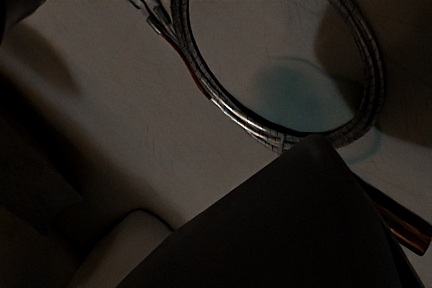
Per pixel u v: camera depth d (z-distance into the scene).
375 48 0.218
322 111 0.263
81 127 0.410
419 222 0.277
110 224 0.506
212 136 0.327
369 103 0.236
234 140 0.318
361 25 0.215
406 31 0.209
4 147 0.424
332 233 0.106
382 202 0.283
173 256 0.149
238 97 0.291
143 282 0.149
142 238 0.425
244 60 0.271
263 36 0.253
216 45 0.274
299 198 0.122
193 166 0.360
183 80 0.307
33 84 0.408
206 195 0.376
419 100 0.228
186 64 0.289
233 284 0.117
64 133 0.433
